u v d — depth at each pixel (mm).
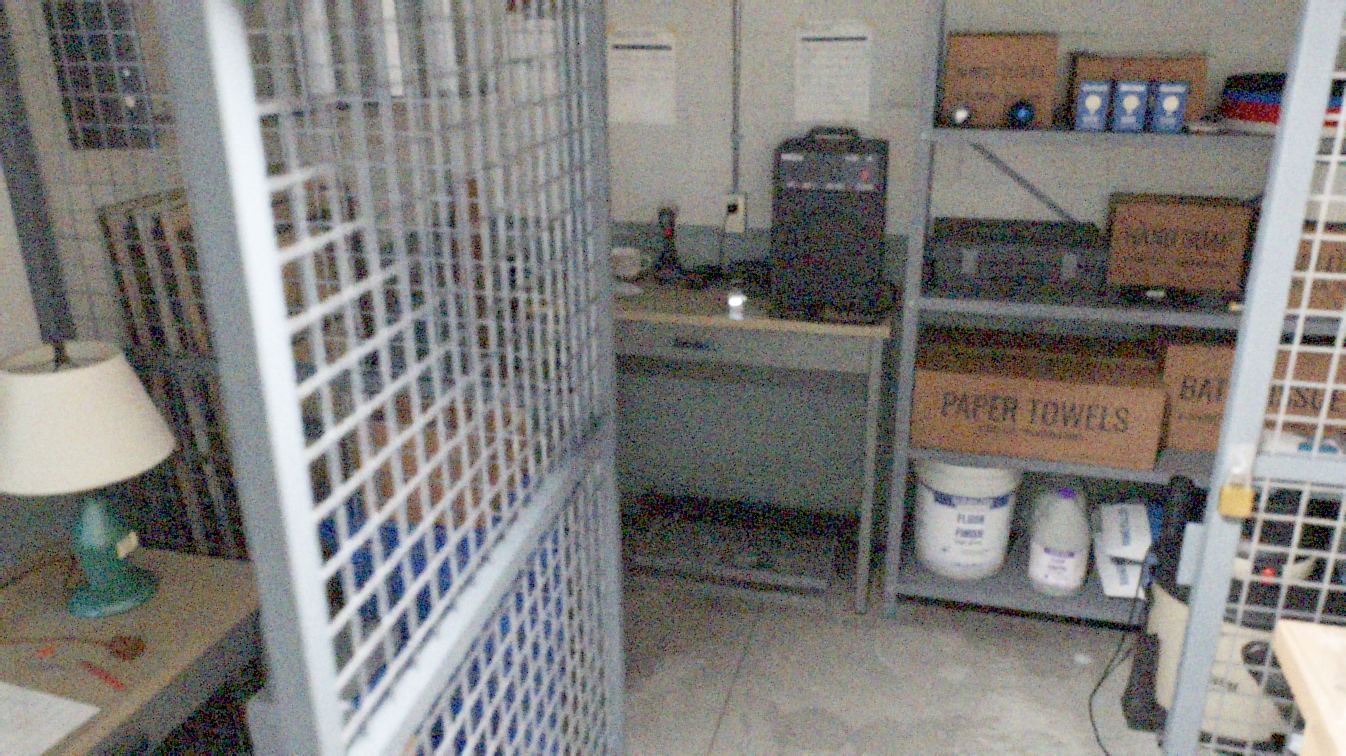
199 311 2099
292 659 769
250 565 1919
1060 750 2547
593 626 1833
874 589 3241
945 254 2779
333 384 1814
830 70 3041
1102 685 2784
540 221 3446
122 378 1678
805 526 3358
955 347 3001
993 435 2831
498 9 3243
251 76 2459
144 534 2202
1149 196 2866
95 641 1668
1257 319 1377
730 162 3212
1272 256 1347
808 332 2827
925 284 2864
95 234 2053
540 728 1396
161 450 1722
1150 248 2801
